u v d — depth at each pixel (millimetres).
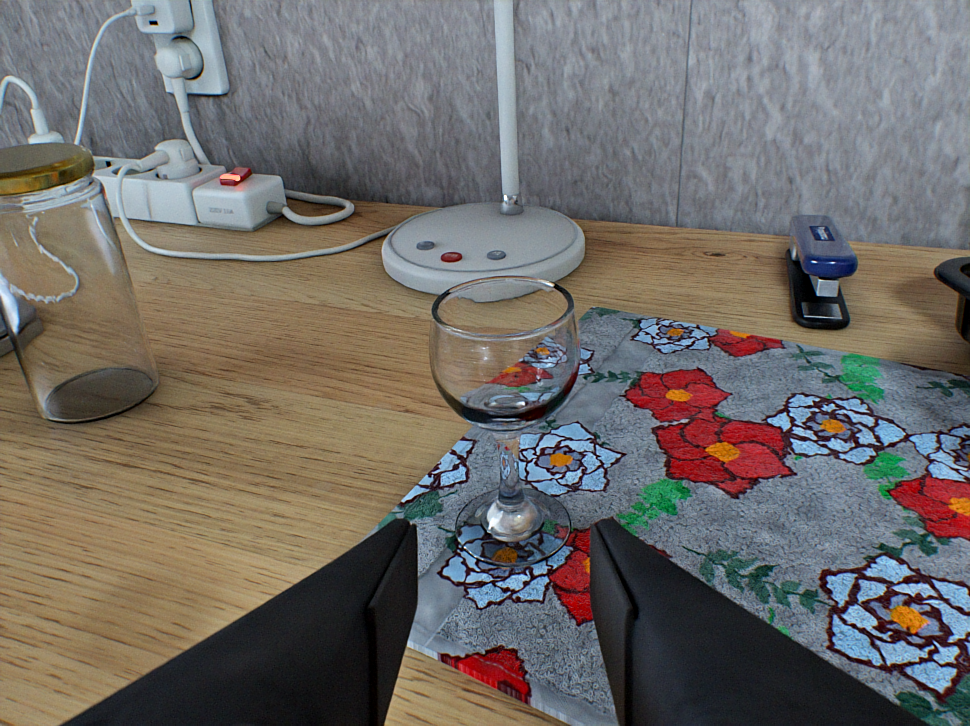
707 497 375
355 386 488
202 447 442
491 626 316
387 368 505
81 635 331
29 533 388
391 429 446
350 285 619
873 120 614
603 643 124
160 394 493
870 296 554
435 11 701
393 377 495
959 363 474
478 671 298
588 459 405
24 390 506
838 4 588
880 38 589
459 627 317
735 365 477
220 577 355
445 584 337
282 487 407
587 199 728
